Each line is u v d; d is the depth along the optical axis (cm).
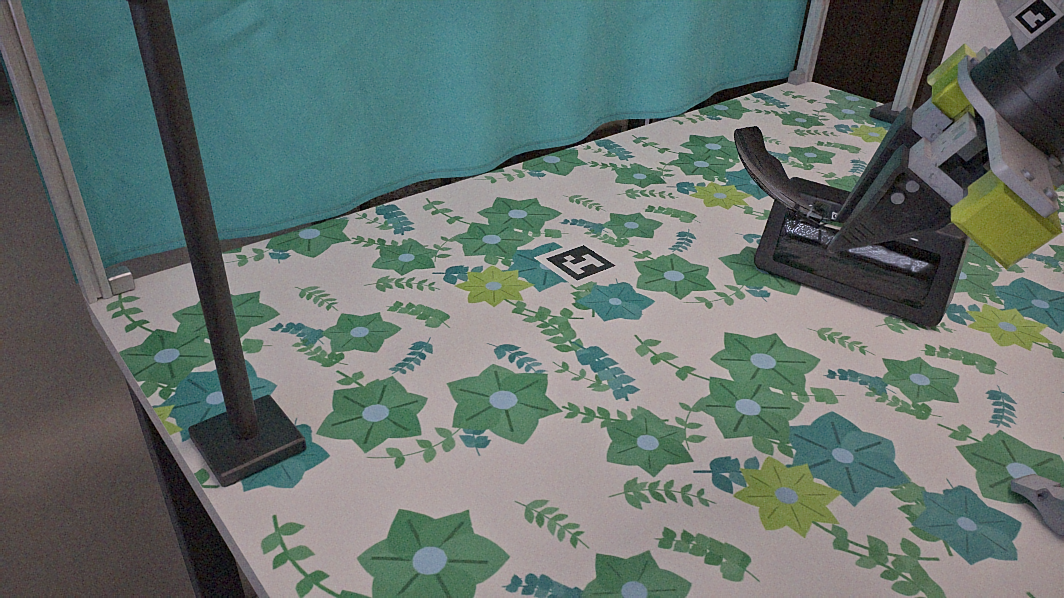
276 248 78.2
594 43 98.3
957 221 30.3
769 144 104.3
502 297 72.0
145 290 71.3
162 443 76.2
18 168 79.8
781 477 54.2
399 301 71.0
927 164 33.9
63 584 105.1
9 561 98.7
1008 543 50.0
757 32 121.1
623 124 293.8
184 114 41.8
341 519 50.1
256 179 77.4
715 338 67.5
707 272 76.6
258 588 47.6
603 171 95.7
